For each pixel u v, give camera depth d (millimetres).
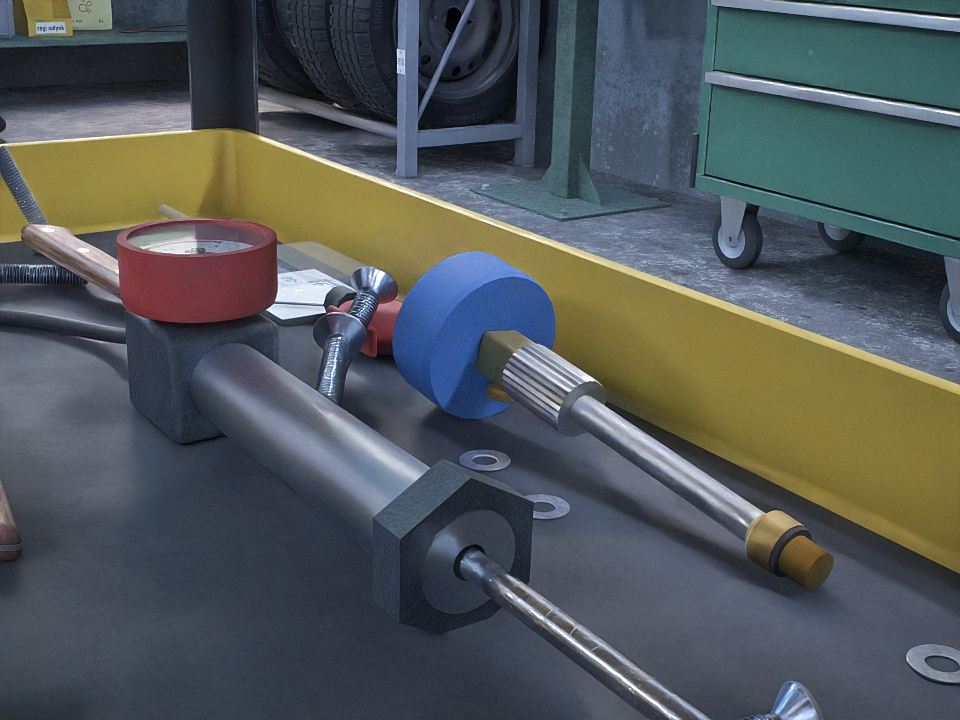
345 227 777
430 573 384
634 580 430
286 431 455
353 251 773
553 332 566
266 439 463
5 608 402
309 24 3452
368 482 413
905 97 2151
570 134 3115
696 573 436
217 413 497
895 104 2143
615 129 3483
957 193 2099
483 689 368
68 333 648
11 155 813
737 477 511
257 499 480
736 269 2621
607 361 589
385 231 738
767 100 2402
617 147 3488
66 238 730
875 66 2190
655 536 460
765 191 2446
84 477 494
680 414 554
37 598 408
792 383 497
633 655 387
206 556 437
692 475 460
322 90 3639
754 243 2557
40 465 503
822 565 421
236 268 507
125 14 4934
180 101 4563
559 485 499
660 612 411
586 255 593
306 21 3456
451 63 3451
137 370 545
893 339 2215
